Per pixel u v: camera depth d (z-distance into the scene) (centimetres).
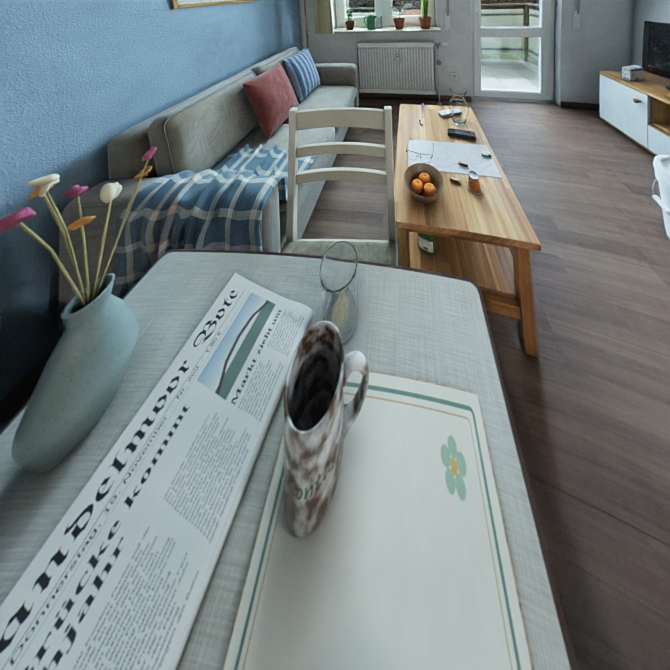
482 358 44.4
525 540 34.5
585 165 178.8
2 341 96.5
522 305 95.4
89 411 41.6
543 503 77.5
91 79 108.1
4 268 94.2
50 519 38.7
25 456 39.3
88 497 38.7
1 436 45.0
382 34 274.0
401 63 260.8
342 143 92.5
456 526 34.5
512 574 33.1
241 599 32.9
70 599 34.7
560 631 31.8
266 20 221.2
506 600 32.3
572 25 245.5
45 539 37.9
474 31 267.0
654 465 83.5
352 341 46.2
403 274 54.2
